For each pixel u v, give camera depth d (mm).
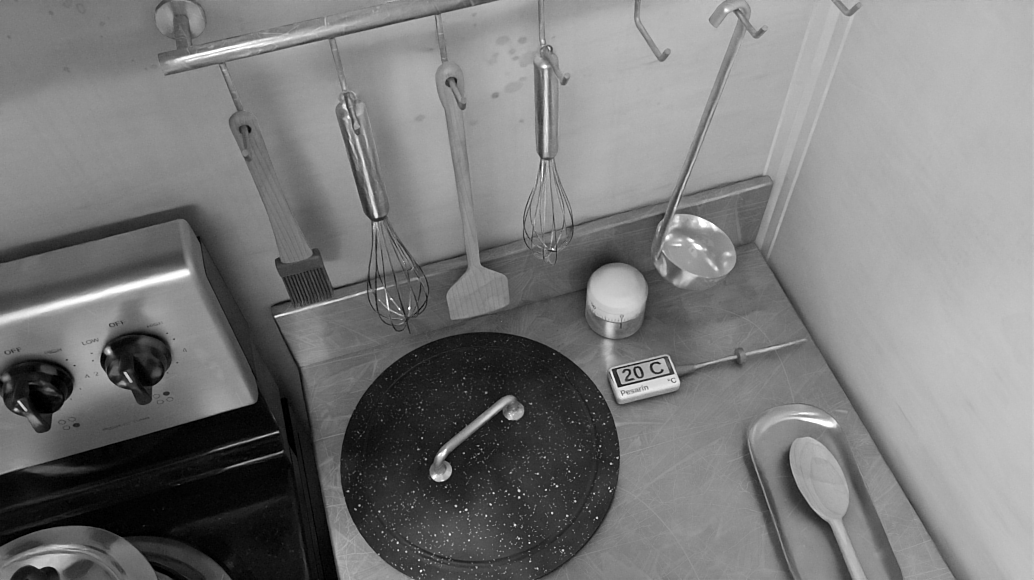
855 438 833
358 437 840
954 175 649
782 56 765
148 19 558
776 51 758
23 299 634
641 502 806
